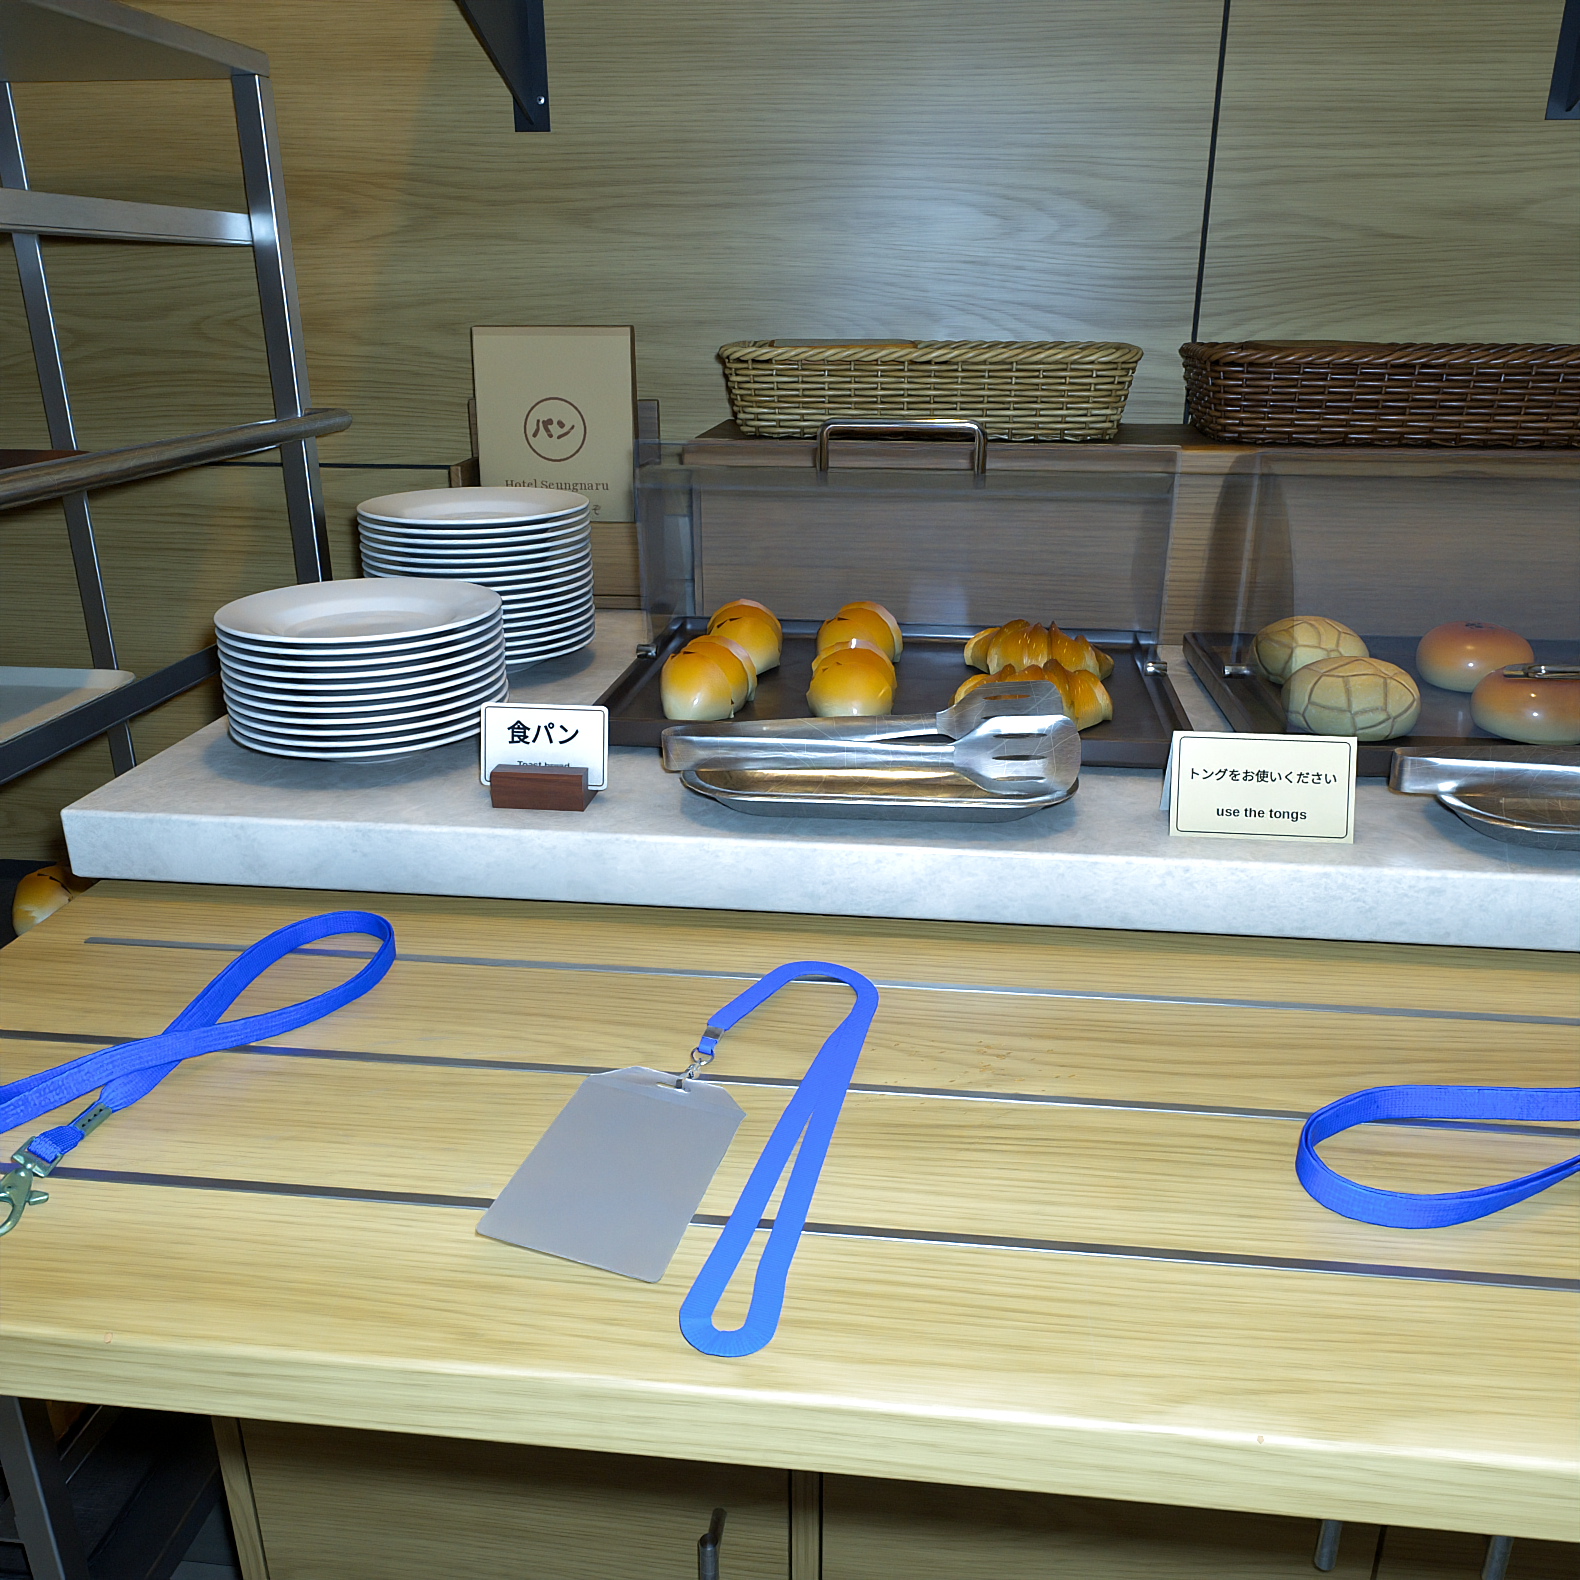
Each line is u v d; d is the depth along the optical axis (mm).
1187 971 645
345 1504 901
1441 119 1087
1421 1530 806
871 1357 412
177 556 1342
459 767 772
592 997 621
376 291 1229
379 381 1258
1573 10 1049
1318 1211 477
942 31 1105
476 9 1016
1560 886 630
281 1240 462
